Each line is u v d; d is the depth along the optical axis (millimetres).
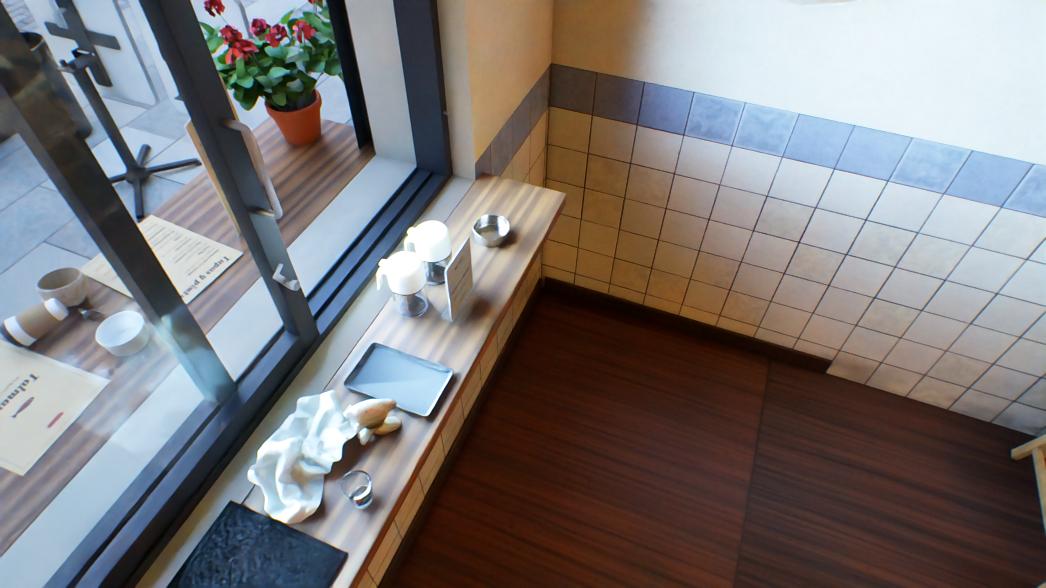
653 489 2049
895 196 1753
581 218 2291
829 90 1619
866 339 2166
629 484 2062
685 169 1966
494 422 2222
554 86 1938
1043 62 1382
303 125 1620
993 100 1479
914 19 1427
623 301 2506
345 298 1283
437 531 1956
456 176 1582
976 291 1862
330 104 3681
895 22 1447
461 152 1523
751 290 2215
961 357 2058
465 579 1857
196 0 2292
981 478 2066
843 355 2262
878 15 1451
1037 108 1453
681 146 1913
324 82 3858
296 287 1026
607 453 2139
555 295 2638
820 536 1939
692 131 1862
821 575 1859
